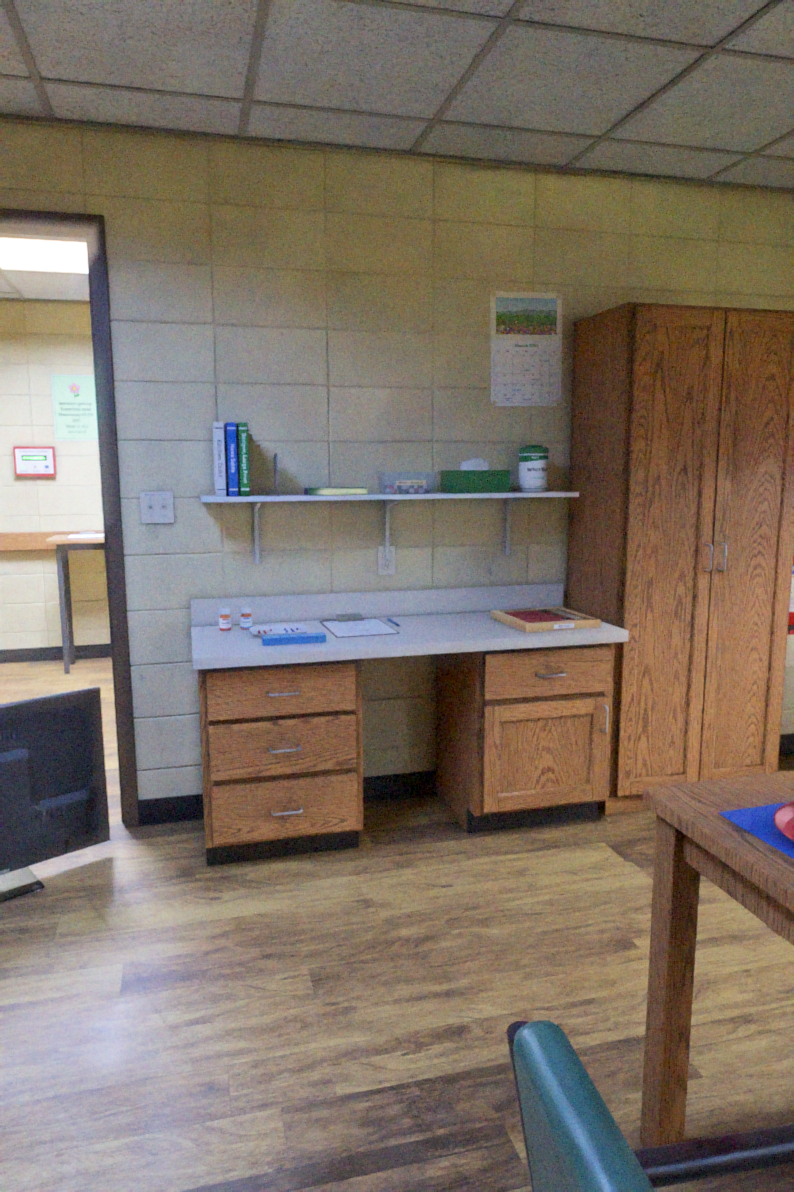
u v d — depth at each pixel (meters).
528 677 2.791
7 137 2.572
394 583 3.122
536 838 2.892
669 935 1.452
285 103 2.482
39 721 2.574
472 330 3.046
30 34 2.082
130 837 2.919
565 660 2.817
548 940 2.266
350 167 2.847
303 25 2.050
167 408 2.817
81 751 2.678
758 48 2.172
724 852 1.256
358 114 2.555
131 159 2.670
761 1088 1.719
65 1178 1.509
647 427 2.835
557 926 2.335
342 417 2.974
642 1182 0.529
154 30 2.066
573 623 2.842
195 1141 1.592
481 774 2.827
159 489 2.852
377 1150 1.568
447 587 3.179
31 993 2.047
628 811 3.098
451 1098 1.698
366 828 2.982
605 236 3.120
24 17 2.003
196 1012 1.972
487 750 2.795
